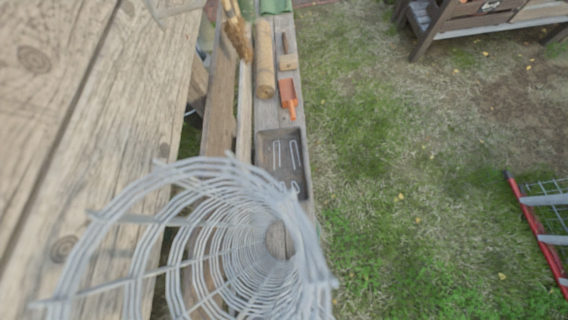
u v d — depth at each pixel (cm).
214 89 45.7
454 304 86.7
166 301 100.6
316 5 176.4
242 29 48.3
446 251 93.0
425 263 93.7
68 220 14.8
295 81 94.0
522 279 86.2
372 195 108.2
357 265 95.2
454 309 84.4
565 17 114.6
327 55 151.5
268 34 96.6
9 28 12.4
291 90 91.8
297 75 95.2
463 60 134.9
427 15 129.3
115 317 17.8
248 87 83.2
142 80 23.4
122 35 21.1
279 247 67.1
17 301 11.8
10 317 11.5
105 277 17.2
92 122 17.2
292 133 81.5
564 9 110.6
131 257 20.0
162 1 28.5
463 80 129.2
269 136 82.5
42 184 13.7
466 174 106.5
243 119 70.5
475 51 136.2
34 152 13.1
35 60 13.5
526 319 80.3
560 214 92.6
